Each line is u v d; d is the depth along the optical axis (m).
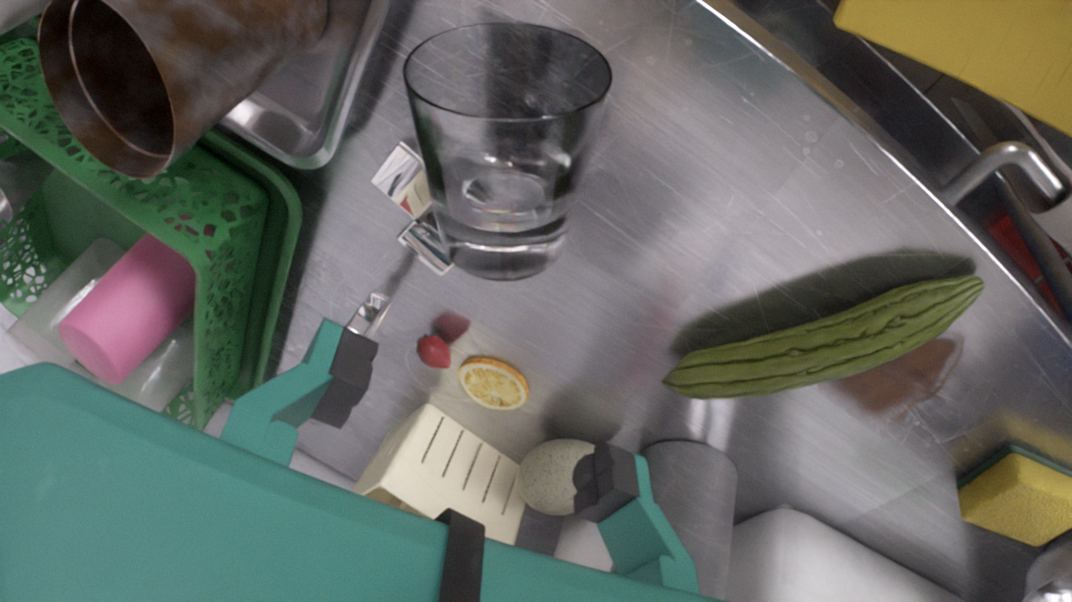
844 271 0.296
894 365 0.325
